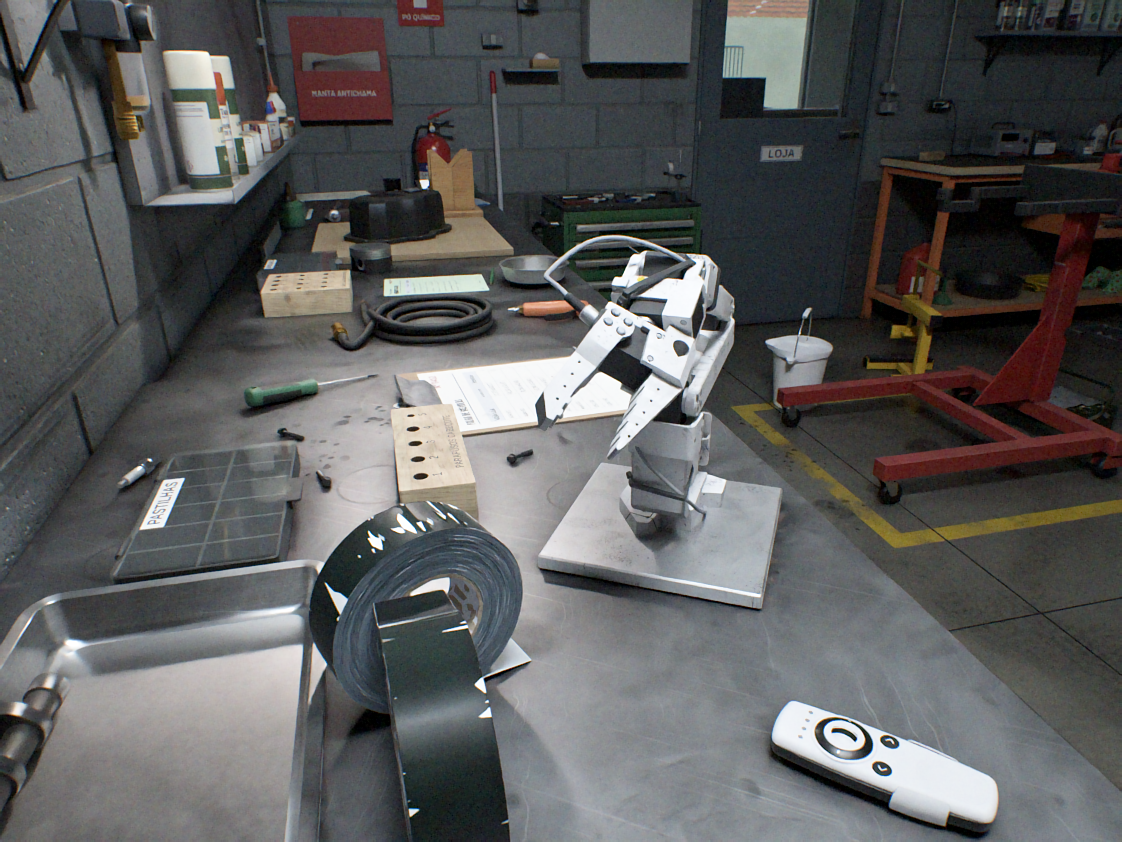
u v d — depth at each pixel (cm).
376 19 337.1
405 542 43.8
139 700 49.7
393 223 194.9
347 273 152.2
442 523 45.8
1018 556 227.0
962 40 408.4
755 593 58.0
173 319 124.6
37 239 77.5
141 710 48.9
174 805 42.5
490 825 32.8
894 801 41.6
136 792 43.3
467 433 87.5
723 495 70.6
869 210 435.2
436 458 72.1
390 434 88.0
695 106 387.3
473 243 195.3
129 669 52.4
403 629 37.1
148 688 50.7
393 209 193.9
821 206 426.8
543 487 76.4
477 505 73.1
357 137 354.4
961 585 213.9
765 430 310.0
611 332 47.2
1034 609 204.1
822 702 49.7
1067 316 281.0
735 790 43.5
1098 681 179.4
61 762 45.2
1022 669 183.2
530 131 372.4
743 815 42.0
